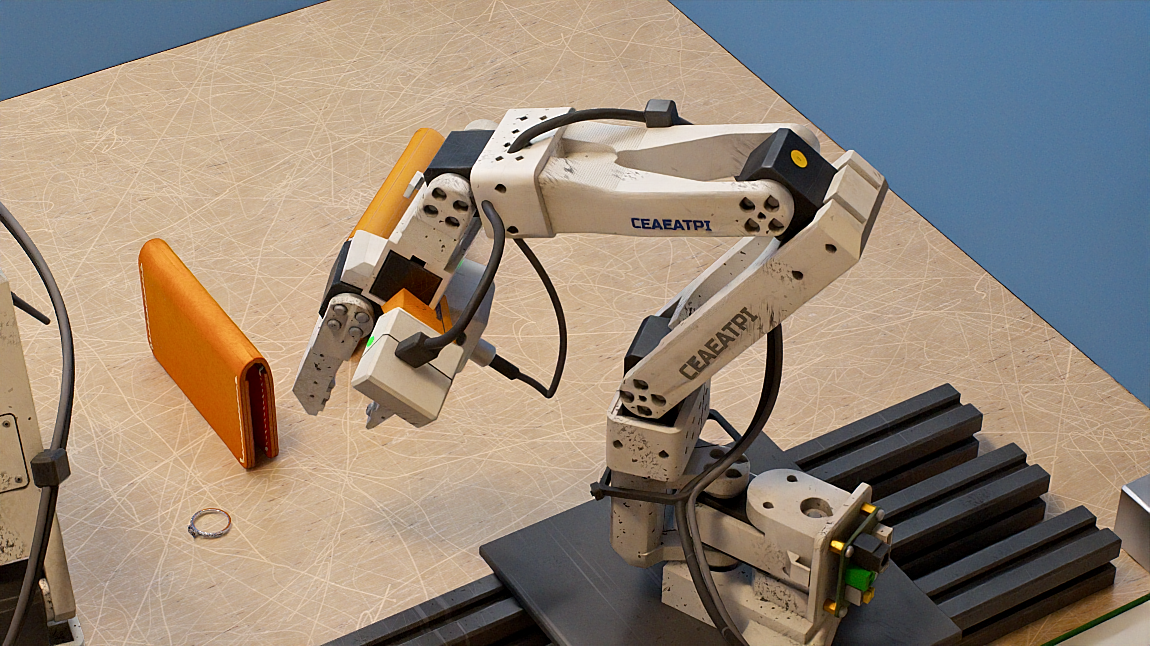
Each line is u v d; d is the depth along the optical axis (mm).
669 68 1583
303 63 1584
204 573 1247
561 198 1052
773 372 1121
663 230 1041
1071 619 1227
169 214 1466
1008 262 1410
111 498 1286
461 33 1611
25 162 1503
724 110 1549
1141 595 1240
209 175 1495
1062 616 1229
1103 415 1340
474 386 1354
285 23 1619
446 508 1283
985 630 1206
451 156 1079
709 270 1106
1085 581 1230
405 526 1273
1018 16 1330
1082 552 1219
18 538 987
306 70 1579
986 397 1350
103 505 1282
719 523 1140
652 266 1433
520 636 1199
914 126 1446
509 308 1404
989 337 1388
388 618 1182
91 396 1345
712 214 1028
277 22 1619
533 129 1059
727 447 1151
